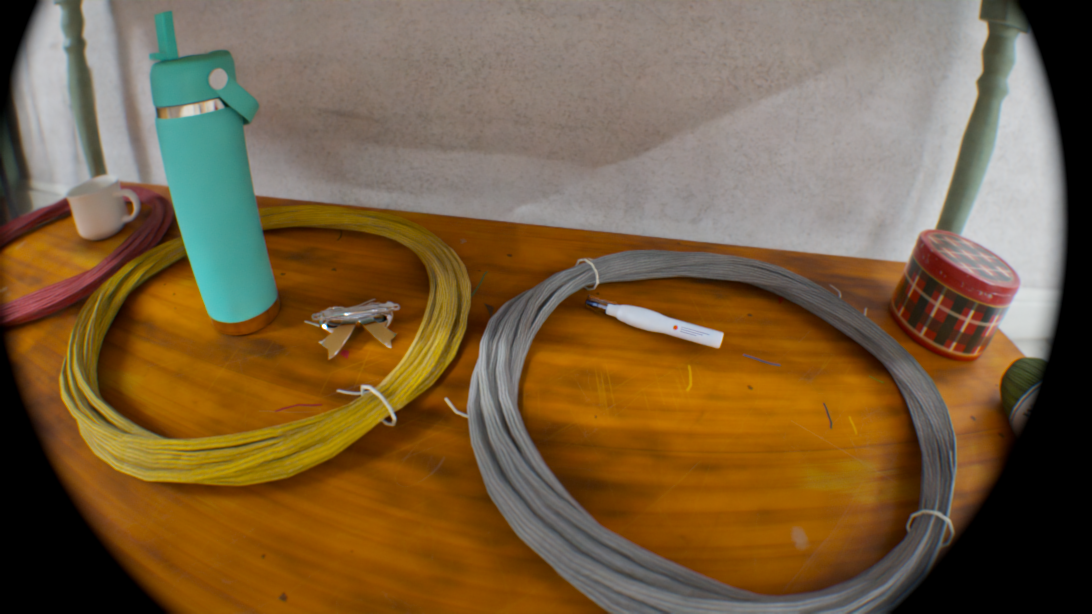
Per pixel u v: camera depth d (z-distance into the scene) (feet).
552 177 2.089
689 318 1.355
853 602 0.436
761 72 1.739
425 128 2.066
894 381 1.033
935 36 1.483
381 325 1.197
